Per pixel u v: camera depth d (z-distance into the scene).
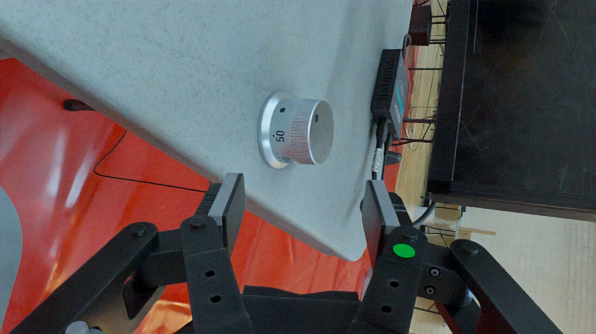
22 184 0.738
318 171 0.311
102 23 0.123
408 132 4.878
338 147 0.349
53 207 0.805
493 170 0.218
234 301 0.083
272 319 0.086
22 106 0.724
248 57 0.205
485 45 0.257
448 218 6.953
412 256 0.108
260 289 0.096
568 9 0.242
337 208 0.363
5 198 0.461
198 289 0.086
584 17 0.235
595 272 5.605
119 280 0.097
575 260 5.803
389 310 0.083
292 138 0.215
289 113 0.218
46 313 0.081
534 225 6.292
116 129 0.942
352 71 0.366
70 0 0.112
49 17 0.106
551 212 0.205
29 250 0.760
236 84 0.197
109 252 0.103
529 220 6.360
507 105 0.232
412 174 5.531
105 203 0.931
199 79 0.171
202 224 0.116
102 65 0.125
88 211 0.888
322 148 0.230
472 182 0.220
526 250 6.183
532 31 0.247
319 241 0.340
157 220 1.100
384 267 0.095
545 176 0.205
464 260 0.106
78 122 0.844
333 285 2.656
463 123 0.239
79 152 0.853
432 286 0.114
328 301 0.092
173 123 0.159
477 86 0.246
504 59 0.246
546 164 0.207
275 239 1.791
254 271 1.639
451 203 0.237
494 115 0.232
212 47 0.177
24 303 0.753
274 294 0.095
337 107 0.337
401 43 0.567
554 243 6.043
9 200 0.466
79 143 0.851
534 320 0.085
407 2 0.587
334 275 2.653
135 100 0.140
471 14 0.273
